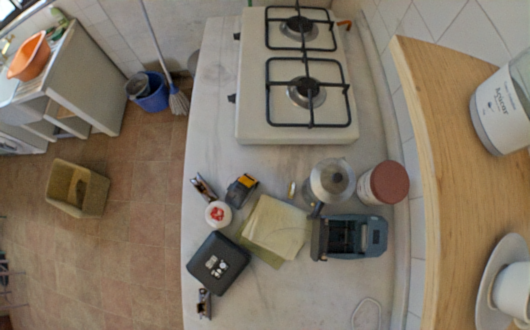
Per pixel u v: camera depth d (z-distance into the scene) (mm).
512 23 147
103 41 1192
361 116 632
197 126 636
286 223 534
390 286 507
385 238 500
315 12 654
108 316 1255
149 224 1445
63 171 1427
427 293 150
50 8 724
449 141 171
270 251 540
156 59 1491
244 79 586
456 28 275
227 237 558
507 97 115
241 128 550
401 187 458
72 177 1538
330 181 420
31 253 1362
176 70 1652
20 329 1102
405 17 435
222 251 489
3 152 1490
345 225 551
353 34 719
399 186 459
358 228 524
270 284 525
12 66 722
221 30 732
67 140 1639
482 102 149
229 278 473
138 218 1456
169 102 1524
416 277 429
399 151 541
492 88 134
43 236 1410
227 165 605
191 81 1720
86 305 1268
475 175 161
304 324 493
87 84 1184
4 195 1516
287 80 581
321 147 611
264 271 534
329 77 582
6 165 1612
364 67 678
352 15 791
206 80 676
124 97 1663
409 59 195
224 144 620
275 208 544
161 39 1295
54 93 909
